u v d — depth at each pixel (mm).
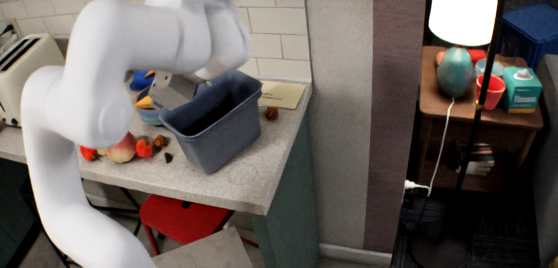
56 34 1247
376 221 1465
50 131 467
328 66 1064
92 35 383
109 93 409
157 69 490
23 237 1807
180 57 491
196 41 503
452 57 1357
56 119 413
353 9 929
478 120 1164
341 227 1551
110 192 1914
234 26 587
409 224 1787
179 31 475
